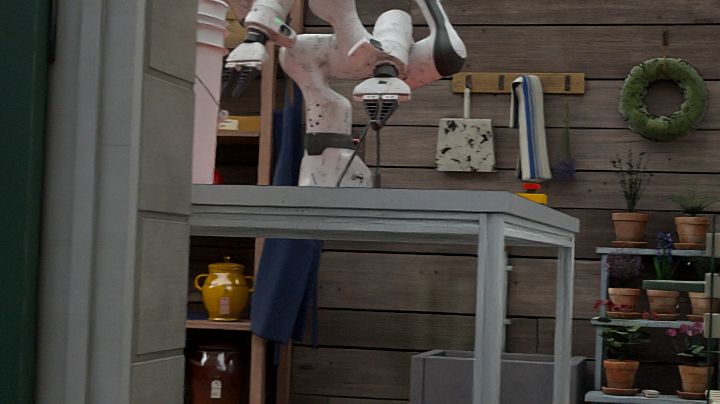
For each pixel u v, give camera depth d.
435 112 5.714
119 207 1.930
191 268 5.919
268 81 5.460
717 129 5.464
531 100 5.505
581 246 5.558
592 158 5.566
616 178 5.542
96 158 1.936
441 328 5.669
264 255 5.382
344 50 3.460
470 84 5.666
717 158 5.458
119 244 1.928
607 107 5.560
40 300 1.957
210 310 5.608
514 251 5.616
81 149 1.934
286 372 5.755
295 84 5.480
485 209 2.239
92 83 1.935
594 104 5.572
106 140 1.939
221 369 5.549
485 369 2.245
